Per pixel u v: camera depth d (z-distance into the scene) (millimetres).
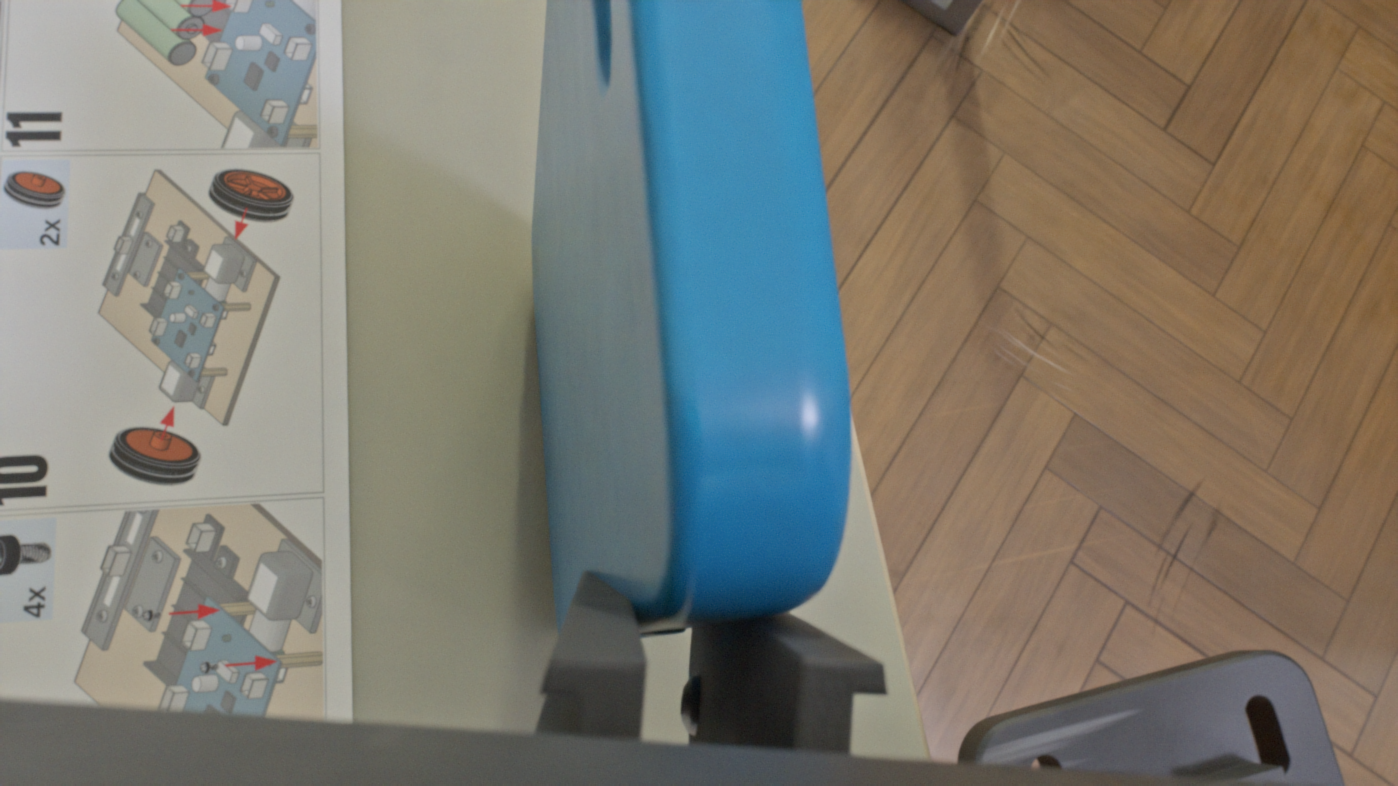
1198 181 1112
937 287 1044
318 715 213
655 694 224
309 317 229
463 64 247
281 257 231
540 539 227
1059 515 1013
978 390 1027
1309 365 1085
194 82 236
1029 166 1086
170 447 220
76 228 226
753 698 77
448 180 241
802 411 68
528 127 246
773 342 69
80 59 234
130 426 219
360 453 225
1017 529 1004
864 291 1032
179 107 235
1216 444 1052
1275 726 232
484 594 223
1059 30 1126
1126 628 999
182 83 236
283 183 234
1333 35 1176
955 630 975
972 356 1034
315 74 241
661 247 70
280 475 222
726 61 72
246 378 225
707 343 68
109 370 221
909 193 1061
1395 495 1069
